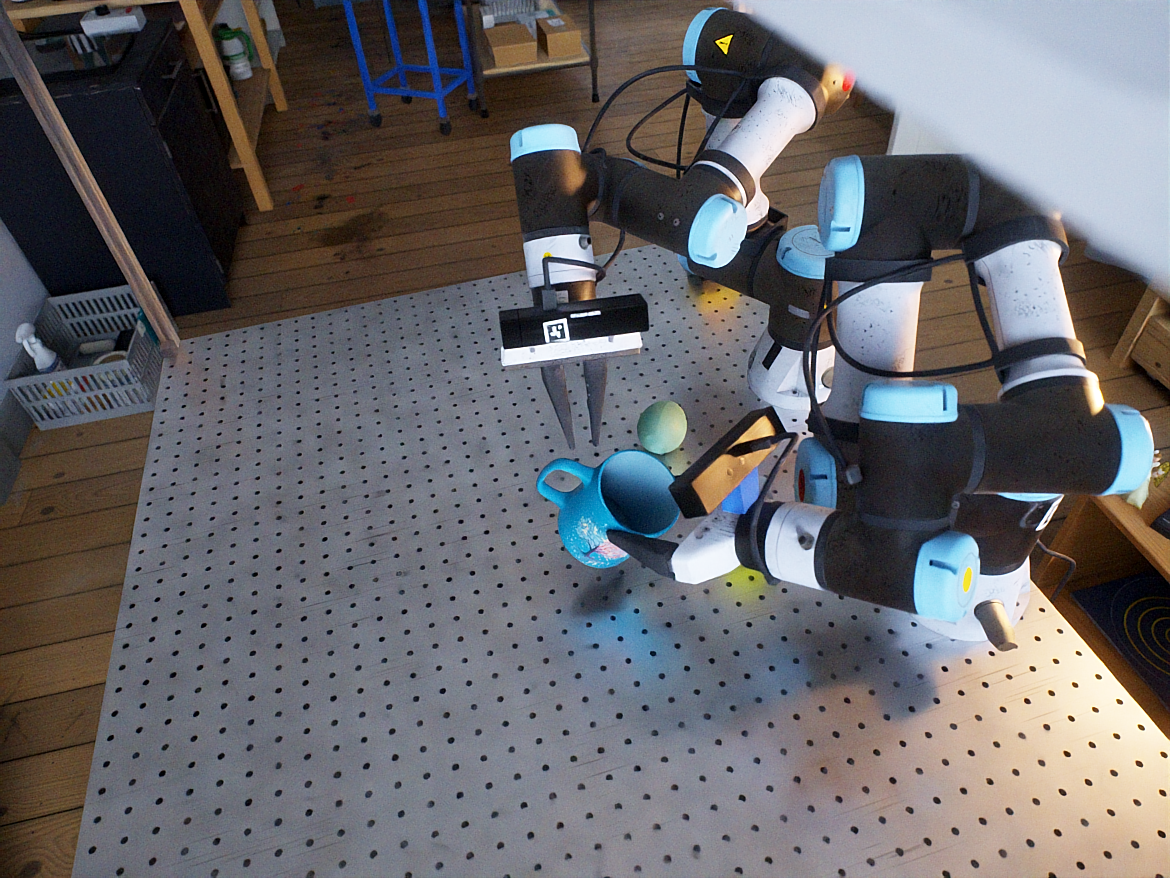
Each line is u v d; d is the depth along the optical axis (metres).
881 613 0.773
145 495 0.942
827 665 0.735
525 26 3.959
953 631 0.741
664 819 0.644
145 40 2.524
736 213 0.686
